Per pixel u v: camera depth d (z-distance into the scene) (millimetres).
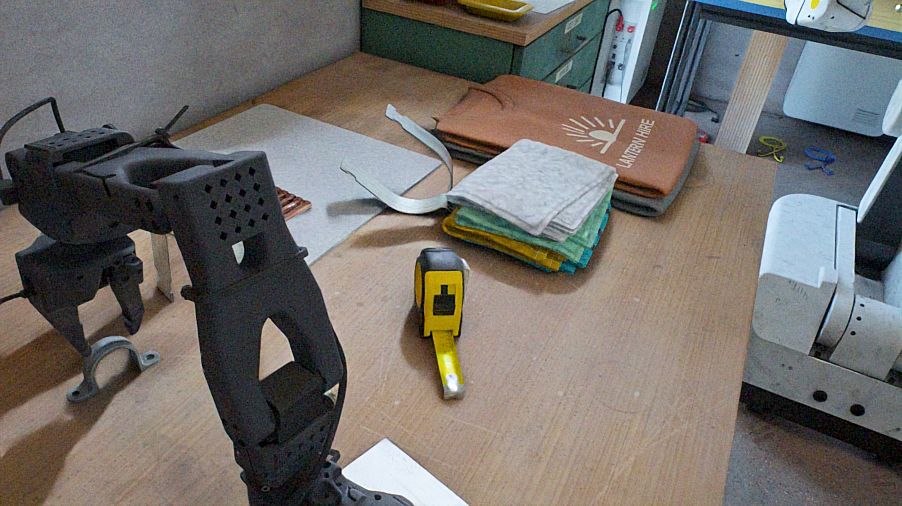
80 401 516
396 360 590
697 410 577
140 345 573
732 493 1503
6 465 465
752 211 889
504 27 1127
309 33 1113
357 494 374
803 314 1543
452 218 744
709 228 840
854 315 1487
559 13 1247
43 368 541
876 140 3401
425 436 524
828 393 1562
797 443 1647
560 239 695
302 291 355
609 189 786
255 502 405
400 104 1067
